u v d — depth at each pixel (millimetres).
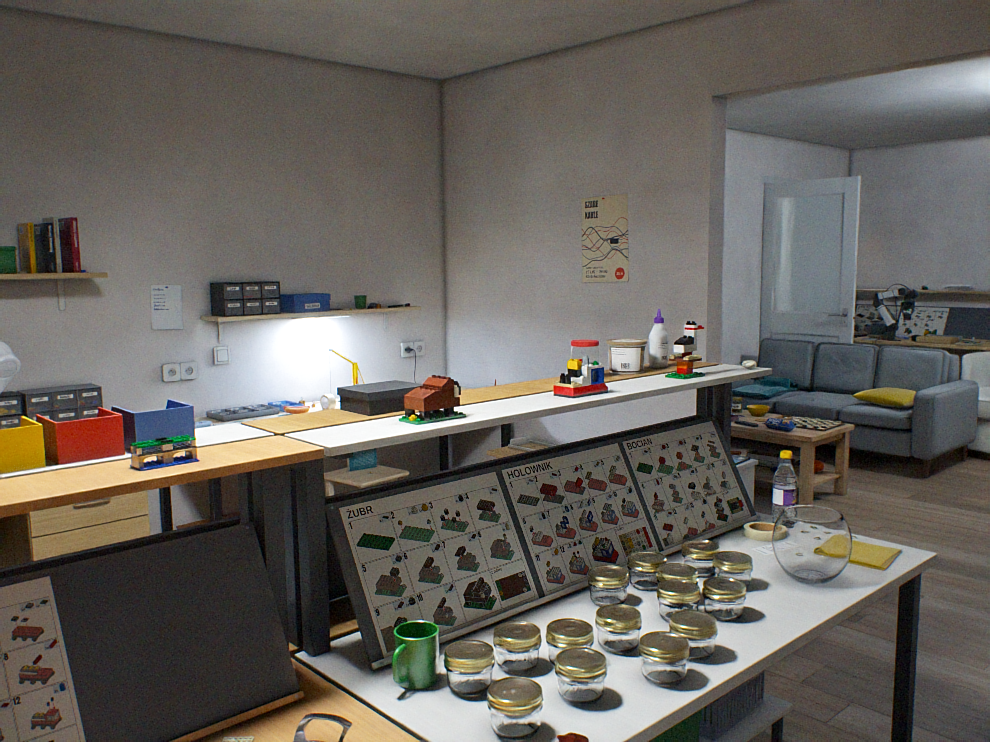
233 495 4415
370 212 4822
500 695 1390
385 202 4884
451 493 1898
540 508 2038
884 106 6133
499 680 1438
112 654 1371
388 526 1768
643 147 4060
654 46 3960
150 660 1401
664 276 4045
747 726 2396
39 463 1390
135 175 3945
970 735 2735
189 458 1428
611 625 1669
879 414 6024
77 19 3723
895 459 6450
